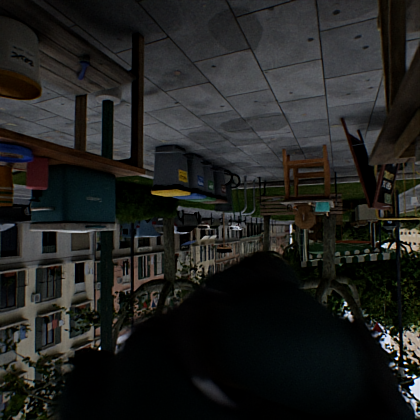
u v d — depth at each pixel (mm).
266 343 59
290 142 3935
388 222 5555
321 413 72
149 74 2148
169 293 10309
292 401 63
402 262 26976
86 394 94
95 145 3974
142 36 1702
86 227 1474
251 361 59
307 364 59
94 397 94
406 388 6005
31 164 1213
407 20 1203
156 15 1544
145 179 5916
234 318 65
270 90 2424
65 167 1384
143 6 1479
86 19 1565
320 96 2536
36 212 1439
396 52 1053
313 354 59
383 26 1244
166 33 1693
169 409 66
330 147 4188
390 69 1069
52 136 3551
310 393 62
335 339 65
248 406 82
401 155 1011
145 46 1811
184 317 82
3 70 1110
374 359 79
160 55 1910
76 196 1428
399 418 77
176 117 3007
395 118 776
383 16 1254
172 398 68
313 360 59
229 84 2316
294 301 64
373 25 1634
